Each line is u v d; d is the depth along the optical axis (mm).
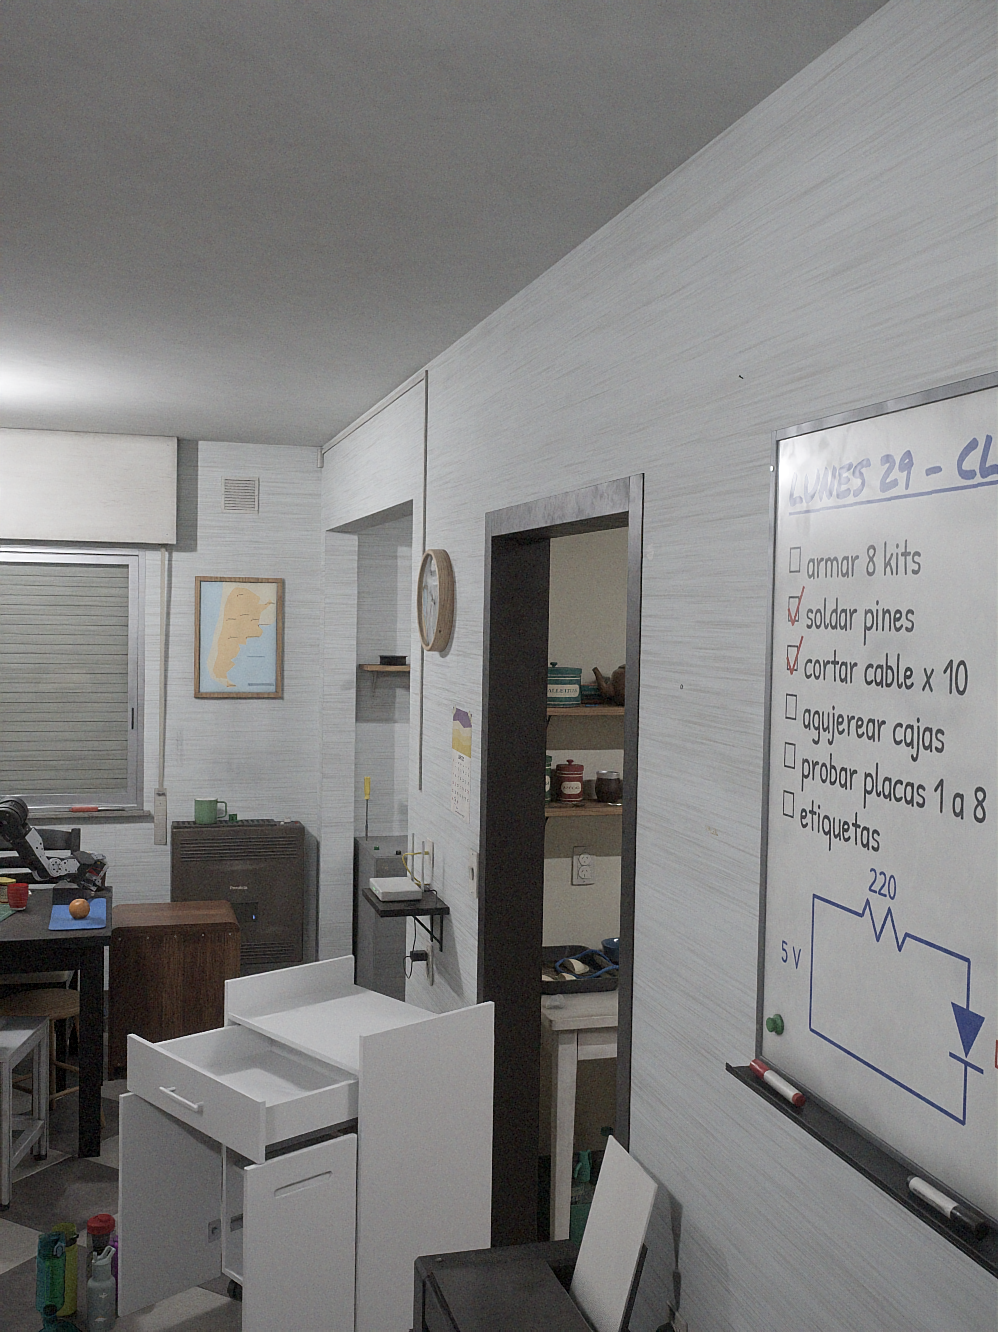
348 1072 3311
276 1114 2948
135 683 6084
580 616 4116
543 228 2615
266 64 1849
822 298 1777
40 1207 4030
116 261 2924
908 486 1557
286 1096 3230
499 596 3358
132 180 2365
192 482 6071
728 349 2051
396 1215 3163
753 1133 1952
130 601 6063
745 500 1992
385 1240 3143
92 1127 4399
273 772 6225
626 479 2452
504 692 3372
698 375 2158
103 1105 4860
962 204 1481
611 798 4045
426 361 4033
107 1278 3354
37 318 3524
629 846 2425
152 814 6085
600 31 1725
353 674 6156
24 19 1720
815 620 1763
